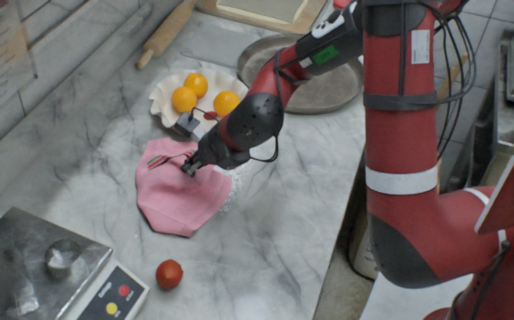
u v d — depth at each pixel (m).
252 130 1.053
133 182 1.345
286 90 1.106
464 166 2.409
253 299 1.130
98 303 1.025
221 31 1.867
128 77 1.656
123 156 1.409
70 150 1.412
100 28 1.593
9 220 1.105
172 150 1.429
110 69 1.628
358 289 2.221
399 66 0.743
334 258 2.325
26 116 1.361
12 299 0.977
